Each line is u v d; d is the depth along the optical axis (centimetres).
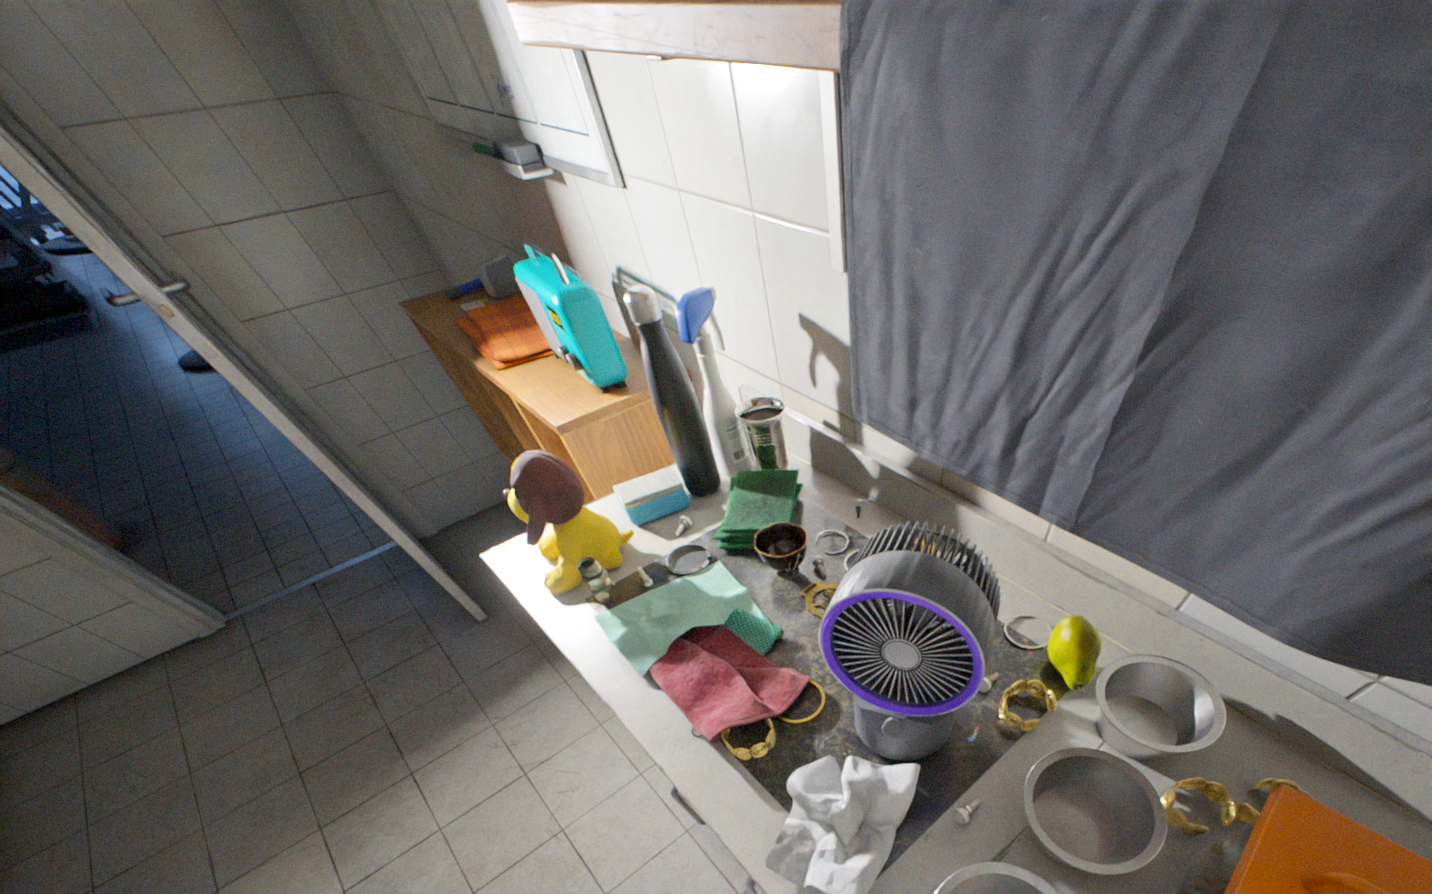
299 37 137.7
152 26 124.3
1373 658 24.8
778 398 83.8
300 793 158.1
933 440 36.7
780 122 53.4
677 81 59.4
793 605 67.5
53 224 564.6
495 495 237.1
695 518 78.9
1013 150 22.8
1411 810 48.9
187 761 166.1
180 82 130.6
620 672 62.3
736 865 141.0
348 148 153.5
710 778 53.8
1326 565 23.4
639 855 143.5
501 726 169.6
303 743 168.5
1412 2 14.4
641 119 67.2
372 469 201.2
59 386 329.7
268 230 152.7
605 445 95.8
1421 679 24.8
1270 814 36.0
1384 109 15.6
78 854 149.4
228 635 197.8
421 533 226.3
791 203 58.6
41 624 169.2
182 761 166.2
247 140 141.7
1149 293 22.3
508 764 161.4
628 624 66.3
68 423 300.7
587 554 69.3
